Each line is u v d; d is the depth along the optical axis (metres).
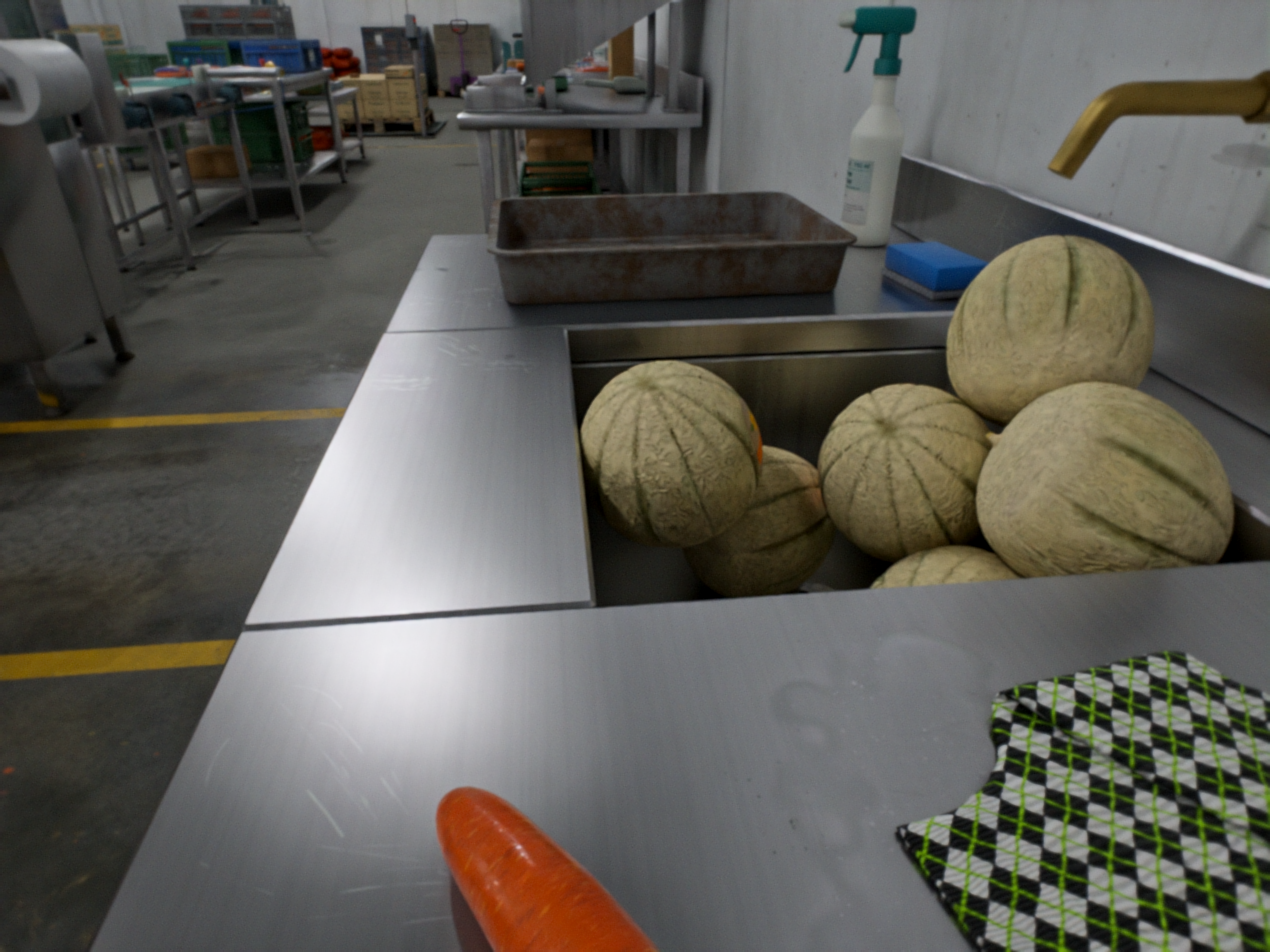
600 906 0.235
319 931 0.266
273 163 5.975
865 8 0.962
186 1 14.197
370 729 0.342
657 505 0.557
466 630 0.398
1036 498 0.491
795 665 0.376
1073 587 0.427
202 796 0.312
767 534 0.651
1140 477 0.464
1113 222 0.758
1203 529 0.468
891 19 0.963
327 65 13.882
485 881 0.250
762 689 0.362
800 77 1.635
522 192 4.091
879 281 0.934
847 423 0.618
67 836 1.292
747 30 2.022
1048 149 0.850
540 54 2.451
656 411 0.545
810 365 0.847
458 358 0.722
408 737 0.338
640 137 3.653
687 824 0.301
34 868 1.244
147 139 4.598
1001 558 0.546
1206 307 0.631
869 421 0.598
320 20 14.550
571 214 1.080
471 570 0.441
